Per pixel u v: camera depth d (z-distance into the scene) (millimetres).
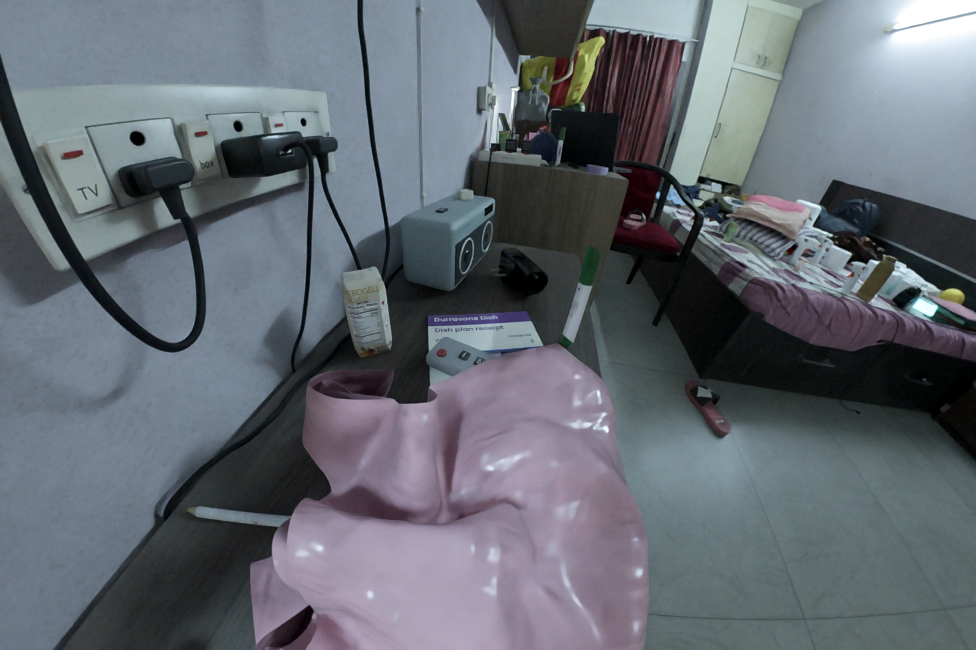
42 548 81
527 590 129
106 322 124
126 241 113
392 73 379
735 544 548
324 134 249
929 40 782
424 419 172
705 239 1268
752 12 1968
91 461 115
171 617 105
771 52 2112
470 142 900
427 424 173
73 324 106
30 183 53
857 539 469
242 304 231
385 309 301
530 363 290
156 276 153
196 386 192
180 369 178
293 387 271
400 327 373
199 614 111
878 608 324
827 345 802
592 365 324
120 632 89
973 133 670
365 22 288
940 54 744
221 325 212
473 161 924
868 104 1313
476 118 914
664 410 954
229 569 136
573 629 115
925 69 855
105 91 84
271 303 266
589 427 240
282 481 195
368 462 197
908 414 789
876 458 657
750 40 2132
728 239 1216
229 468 196
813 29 1685
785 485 655
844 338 762
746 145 2760
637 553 153
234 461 202
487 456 206
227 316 217
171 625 101
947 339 606
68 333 104
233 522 162
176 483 173
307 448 192
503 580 120
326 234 332
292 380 285
